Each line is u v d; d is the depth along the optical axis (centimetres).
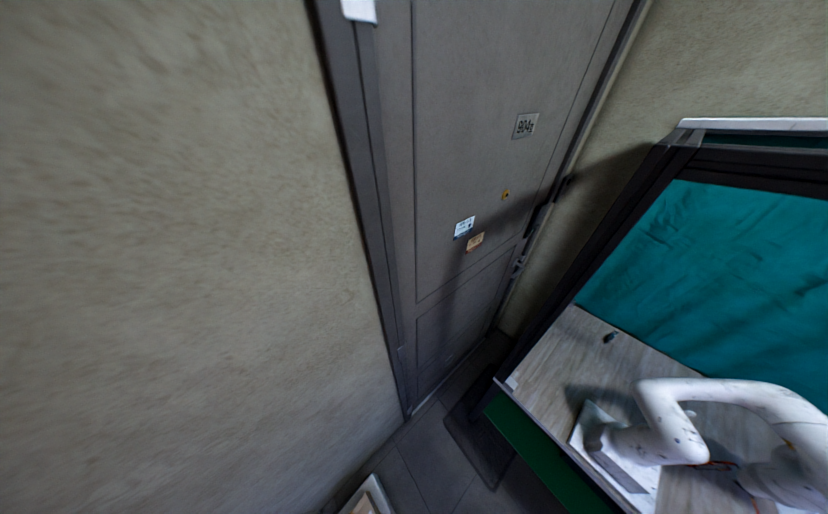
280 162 21.0
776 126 31.0
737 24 52.2
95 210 15.1
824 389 59.4
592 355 86.3
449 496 103.7
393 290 44.4
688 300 74.5
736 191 57.7
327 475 81.6
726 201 59.7
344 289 36.1
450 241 53.3
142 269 18.3
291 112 19.6
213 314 24.0
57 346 17.3
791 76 49.8
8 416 17.4
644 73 66.4
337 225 28.9
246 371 31.1
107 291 17.6
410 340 69.2
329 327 38.5
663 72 63.5
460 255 61.5
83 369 19.0
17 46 11.0
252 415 36.7
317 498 88.3
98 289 17.2
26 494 20.9
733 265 63.5
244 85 16.8
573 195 95.6
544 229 112.9
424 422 128.6
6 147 12.0
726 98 57.3
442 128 33.1
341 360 46.8
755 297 62.5
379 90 22.7
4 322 15.0
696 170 24.1
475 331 135.6
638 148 73.9
